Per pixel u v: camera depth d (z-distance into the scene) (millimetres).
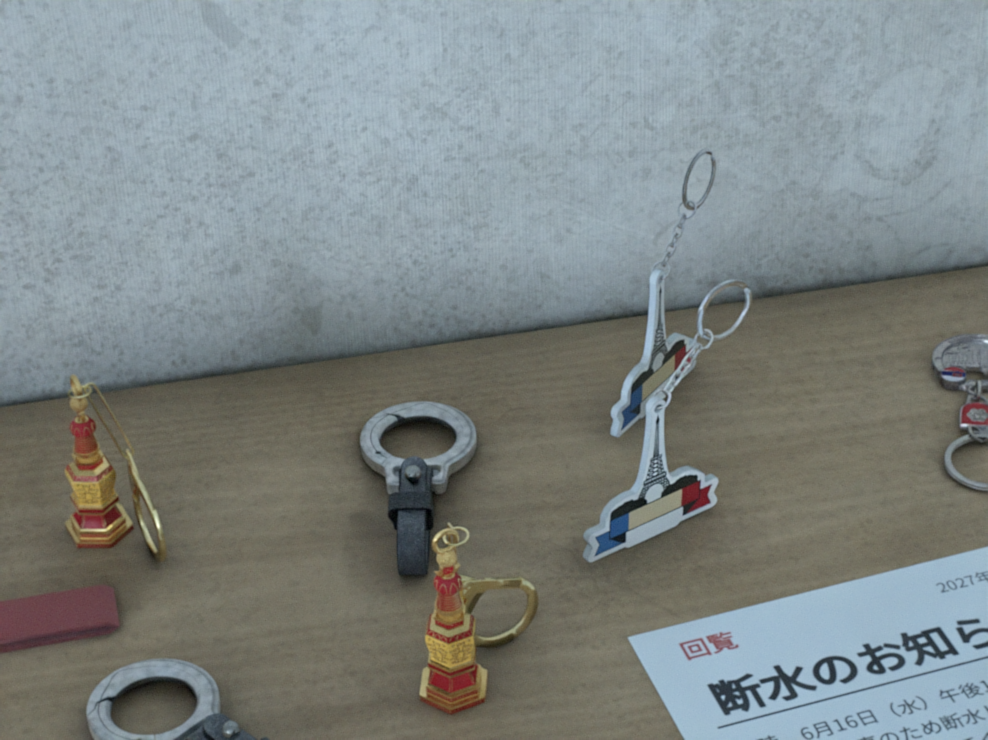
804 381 988
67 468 910
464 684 842
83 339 989
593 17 949
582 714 839
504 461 953
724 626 872
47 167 940
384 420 963
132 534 925
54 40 910
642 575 896
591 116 975
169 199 959
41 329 982
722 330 1018
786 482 937
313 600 891
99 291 977
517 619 879
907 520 916
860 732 828
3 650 873
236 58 929
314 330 1008
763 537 911
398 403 985
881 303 1030
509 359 1007
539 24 946
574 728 834
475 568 902
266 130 950
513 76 957
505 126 970
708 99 981
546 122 972
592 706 842
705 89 978
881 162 1016
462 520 925
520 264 1010
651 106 978
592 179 992
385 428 961
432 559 907
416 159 970
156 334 994
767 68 978
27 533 927
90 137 936
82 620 878
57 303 976
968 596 881
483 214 992
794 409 973
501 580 851
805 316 1024
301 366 1008
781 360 1000
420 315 1014
